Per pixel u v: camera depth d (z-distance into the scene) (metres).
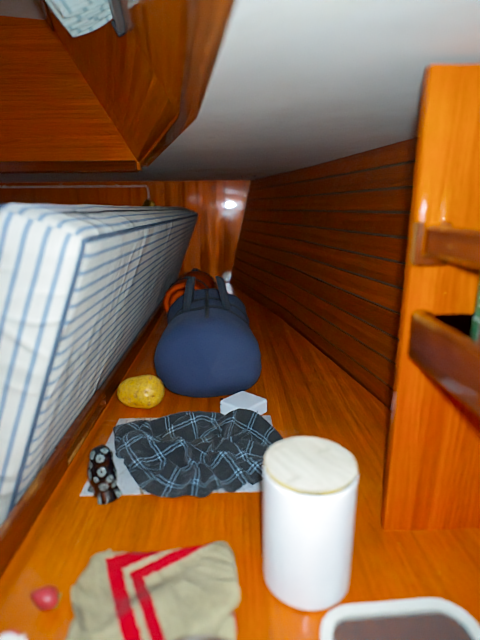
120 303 0.804
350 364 1.056
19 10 1.254
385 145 0.991
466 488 0.531
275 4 0.296
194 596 0.429
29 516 0.552
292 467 0.435
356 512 0.579
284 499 0.412
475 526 0.548
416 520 0.543
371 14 0.313
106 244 0.550
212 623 0.394
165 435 0.739
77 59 1.240
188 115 0.642
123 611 0.424
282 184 1.741
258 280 1.906
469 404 0.345
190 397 0.934
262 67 0.429
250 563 0.497
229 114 0.645
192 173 1.747
